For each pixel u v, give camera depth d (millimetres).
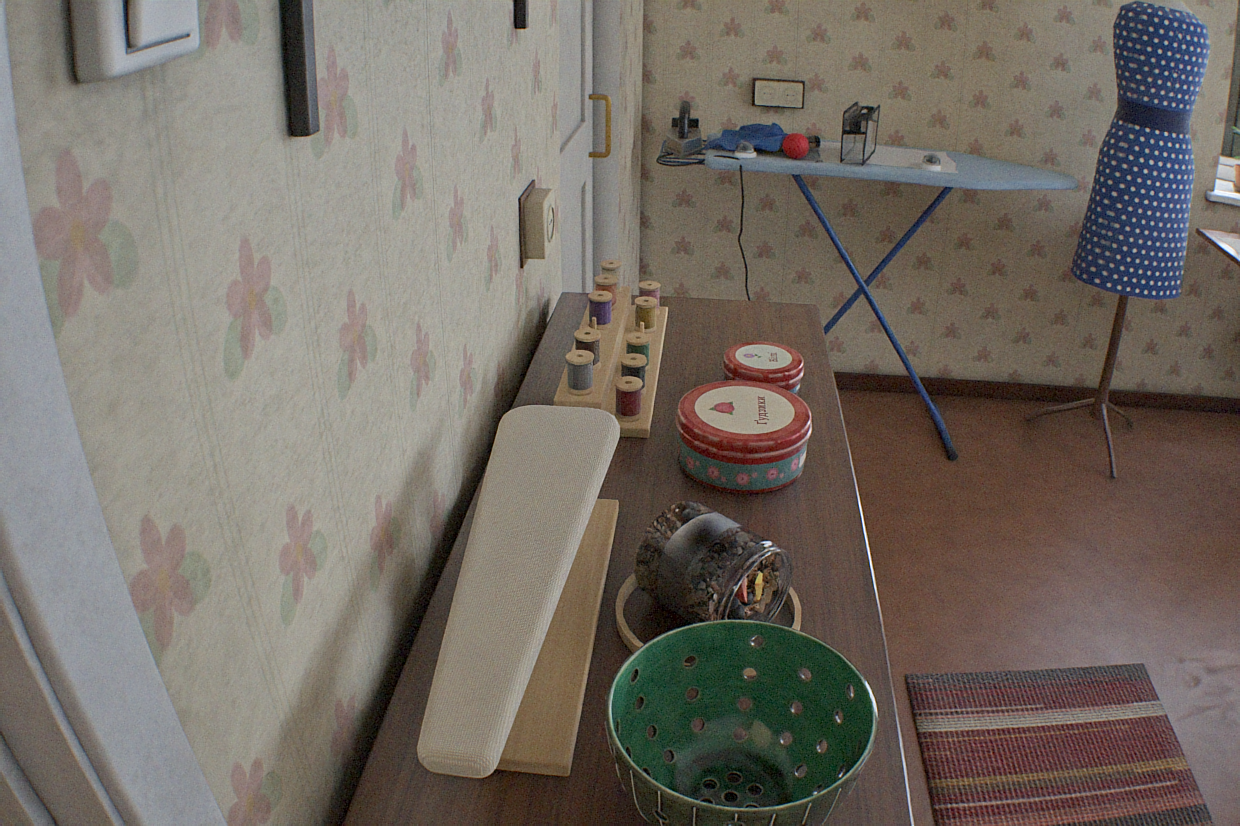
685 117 2507
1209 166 2671
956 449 2839
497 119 966
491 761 482
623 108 2271
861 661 691
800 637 581
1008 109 2694
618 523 856
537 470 737
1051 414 3049
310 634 546
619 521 858
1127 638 2022
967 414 3044
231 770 432
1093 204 2495
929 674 1955
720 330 1245
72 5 267
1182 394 3071
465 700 515
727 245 3012
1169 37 2135
